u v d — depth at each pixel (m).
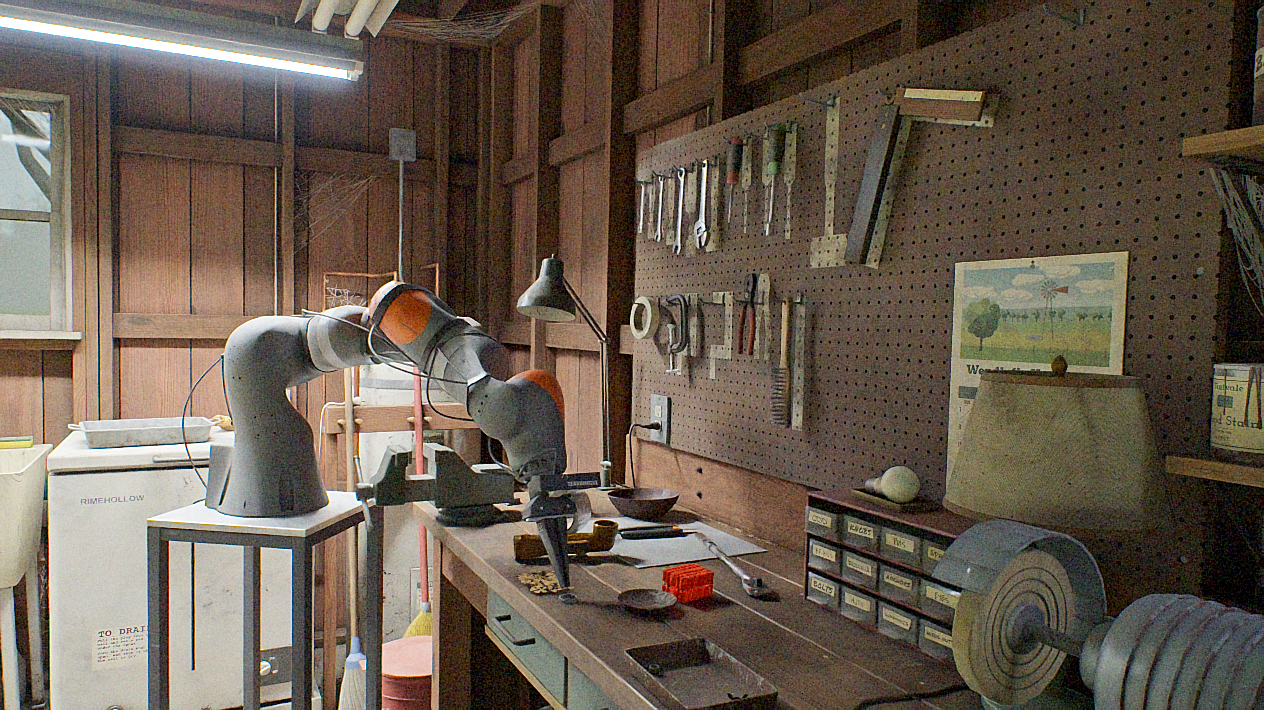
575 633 1.246
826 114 1.620
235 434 1.877
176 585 2.501
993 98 1.281
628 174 2.579
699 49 2.260
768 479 1.811
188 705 2.534
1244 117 1.088
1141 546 1.082
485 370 1.523
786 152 1.729
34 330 2.900
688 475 2.104
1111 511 0.893
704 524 1.936
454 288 3.633
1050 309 1.194
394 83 3.468
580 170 2.958
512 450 1.447
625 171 2.574
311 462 1.923
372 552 2.074
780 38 1.876
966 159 1.327
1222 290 1.013
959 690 1.079
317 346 1.779
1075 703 0.993
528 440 1.435
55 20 2.109
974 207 1.313
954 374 1.345
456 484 1.924
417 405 2.839
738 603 1.403
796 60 1.826
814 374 1.653
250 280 3.256
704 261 2.009
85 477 2.378
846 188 1.571
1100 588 0.804
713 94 2.118
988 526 0.792
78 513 2.375
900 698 1.048
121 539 2.428
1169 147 1.050
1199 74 1.019
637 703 1.048
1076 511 0.897
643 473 2.315
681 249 2.033
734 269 1.897
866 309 1.525
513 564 1.592
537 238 3.099
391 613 2.978
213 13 3.146
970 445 1.003
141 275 3.084
